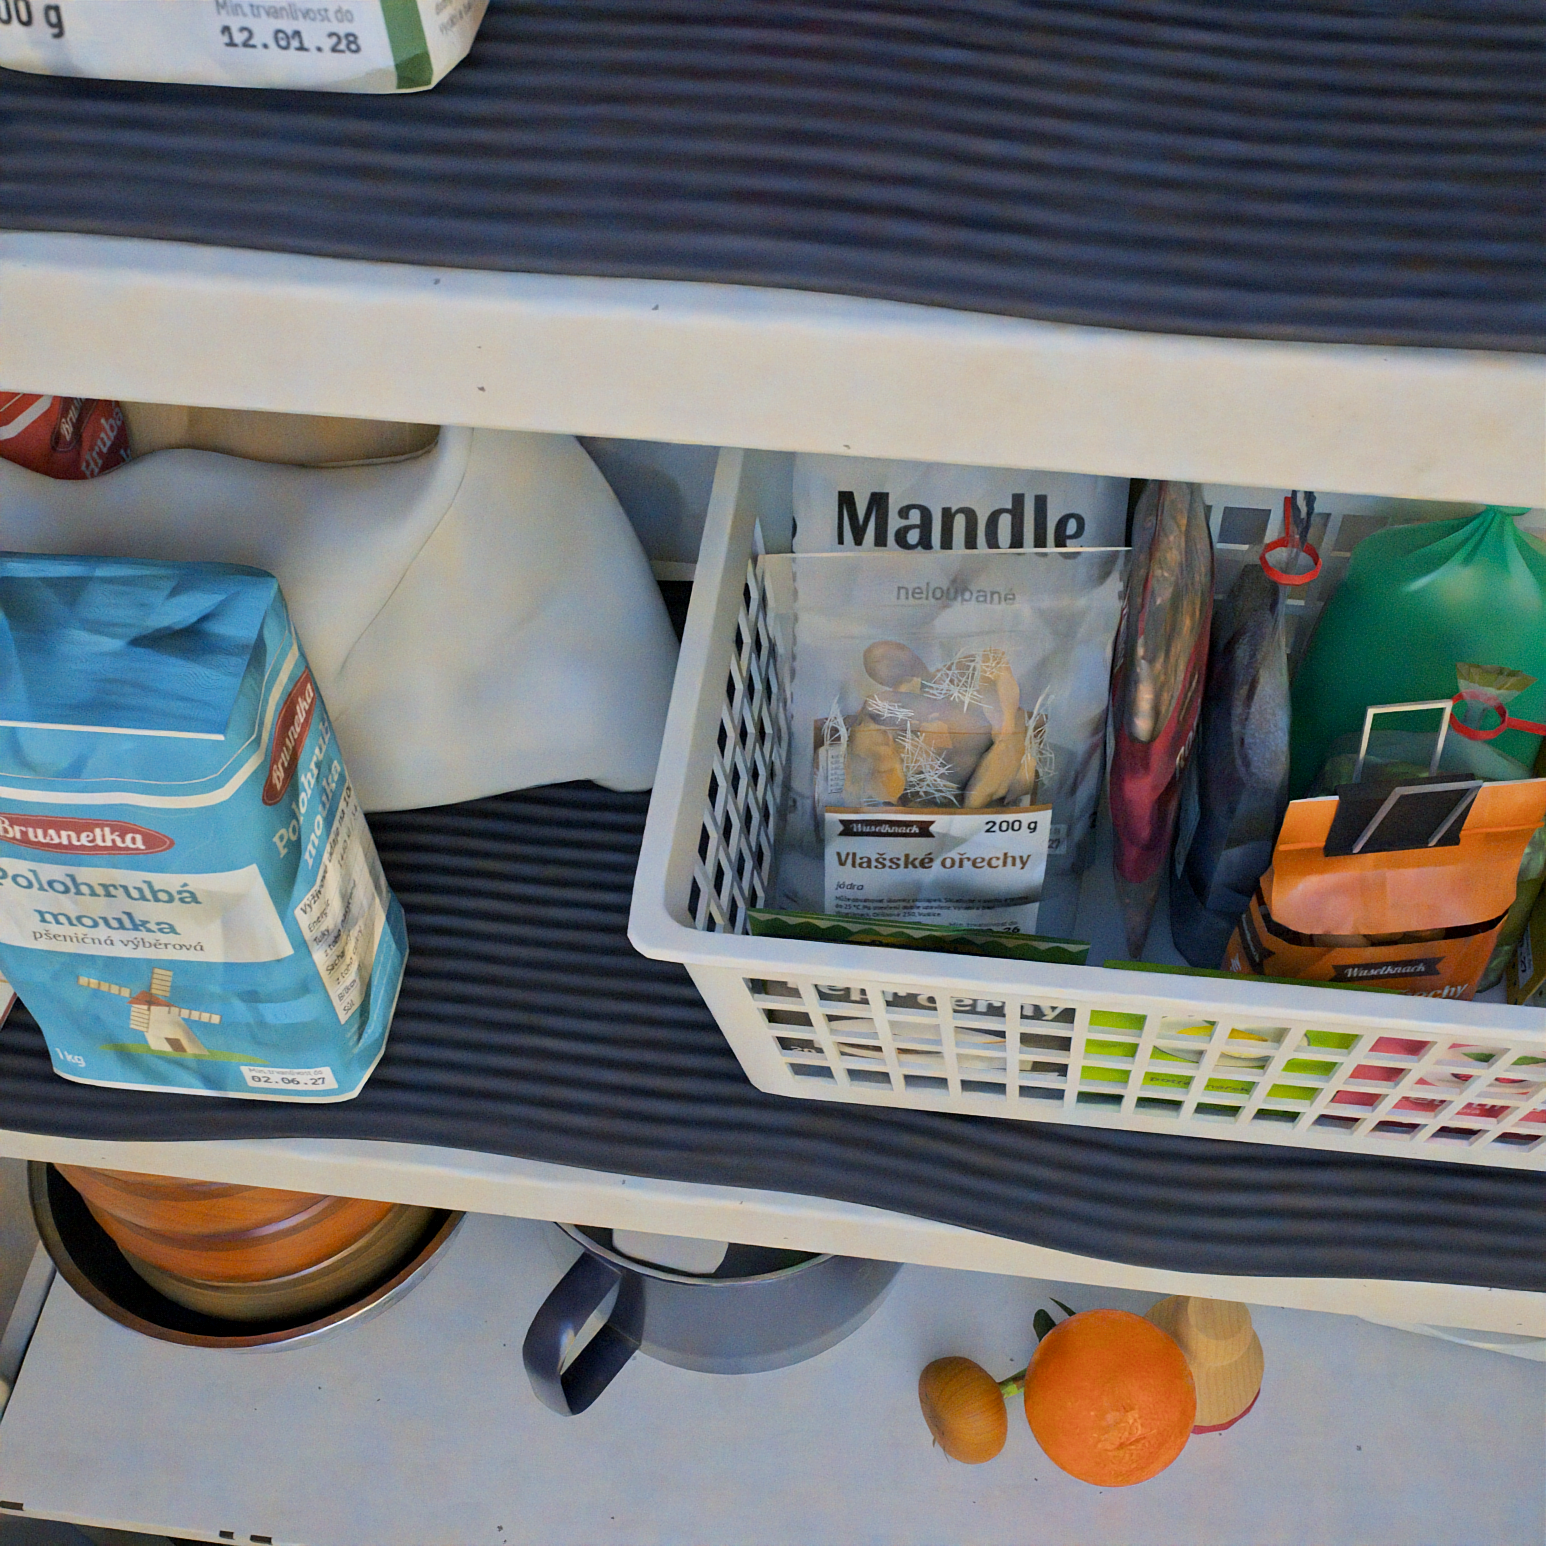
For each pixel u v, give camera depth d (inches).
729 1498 31.01
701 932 17.79
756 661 22.04
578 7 12.66
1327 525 22.02
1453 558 19.92
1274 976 17.76
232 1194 27.90
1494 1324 20.80
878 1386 32.01
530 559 21.15
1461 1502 30.67
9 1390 32.42
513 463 20.44
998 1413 30.23
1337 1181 20.82
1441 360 10.70
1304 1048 18.55
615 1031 22.13
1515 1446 31.17
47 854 17.96
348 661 20.98
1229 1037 18.94
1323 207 11.12
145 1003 19.96
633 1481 31.20
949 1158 21.10
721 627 20.39
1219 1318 30.04
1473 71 12.00
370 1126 21.51
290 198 11.54
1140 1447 28.65
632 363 11.42
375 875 20.99
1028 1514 30.74
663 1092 21.66
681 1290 28.76
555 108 11.99
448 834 23.87
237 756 17.17
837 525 20.28
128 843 17.72
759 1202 21.03
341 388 11.91
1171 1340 29.64
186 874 17.98
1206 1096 19.92
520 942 22.89
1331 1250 20.36
